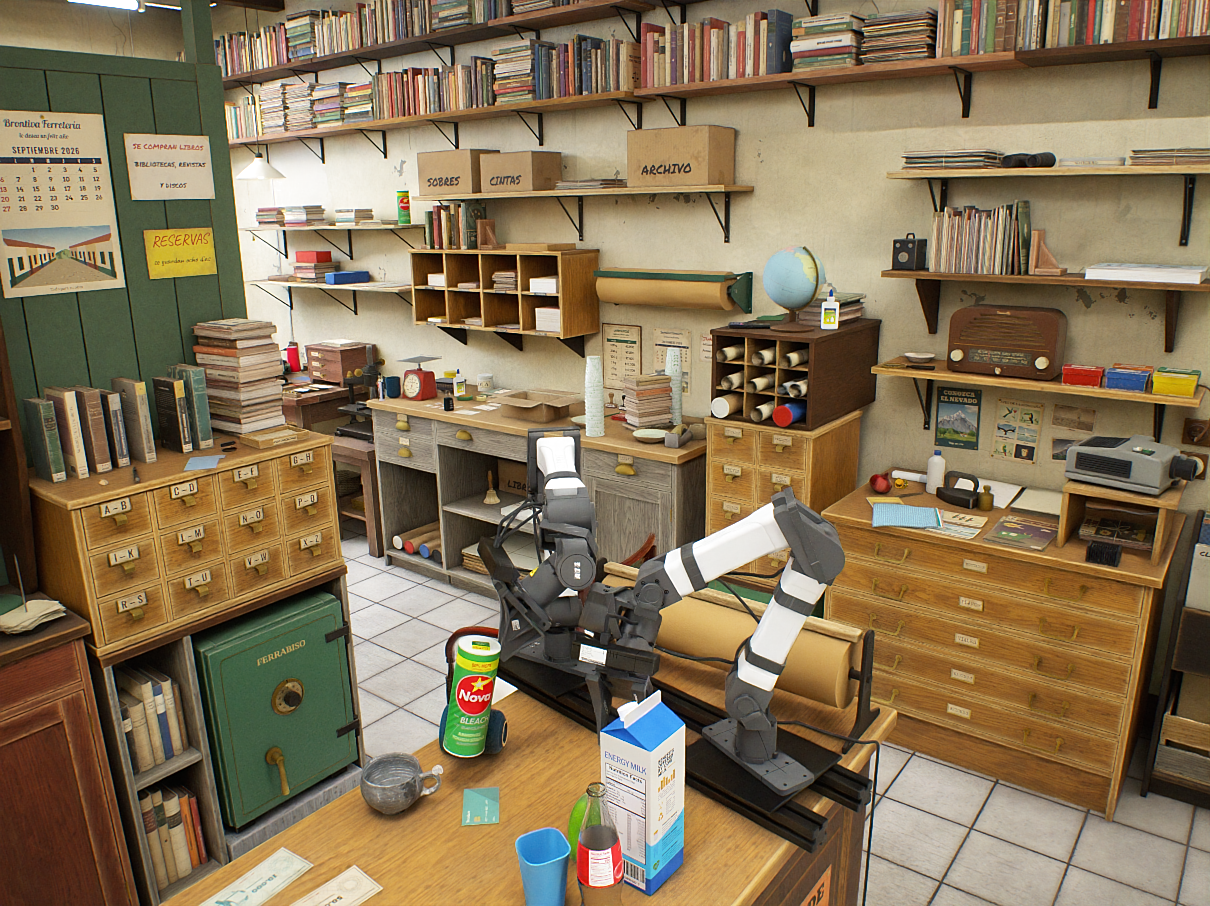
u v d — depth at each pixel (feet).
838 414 10.757
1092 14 8.670
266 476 7.947
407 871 4.071
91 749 6.980
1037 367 9.529
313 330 18.949
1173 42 8.209
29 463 7.558
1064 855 8.402
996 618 9.126
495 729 4.864
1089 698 8.712
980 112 10.124
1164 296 9.403
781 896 4.545
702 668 5.861
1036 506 9.853
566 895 3.914
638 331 13.750
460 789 4.663
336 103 15.874
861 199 11.208
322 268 17.377
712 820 4.389
